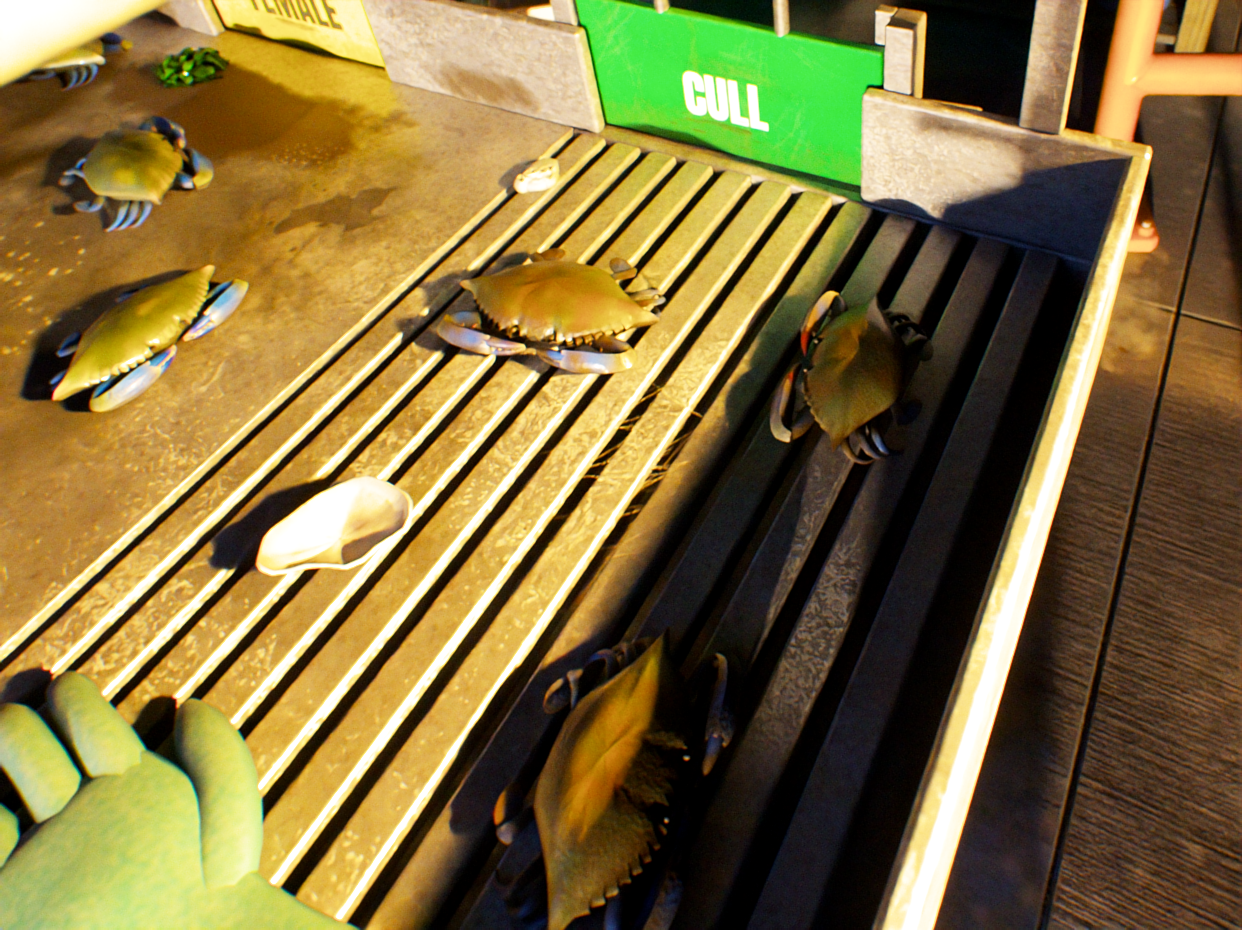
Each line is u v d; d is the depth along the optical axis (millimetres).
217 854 400
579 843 388
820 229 750
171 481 575
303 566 504
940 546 516
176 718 451
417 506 554
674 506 544
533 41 802
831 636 481
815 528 529
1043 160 647
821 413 563
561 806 398
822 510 538
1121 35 1738
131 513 559
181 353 659
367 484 546
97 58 959
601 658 477
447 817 426
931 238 711
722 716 433
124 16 236
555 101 837
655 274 696
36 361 659
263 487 585
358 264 722
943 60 2600
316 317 679
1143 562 1439
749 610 494
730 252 711
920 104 668
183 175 789
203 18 1011
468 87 879
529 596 506
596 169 801
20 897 387
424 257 724
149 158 788
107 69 980
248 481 574
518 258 718
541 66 817
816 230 742
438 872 409
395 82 929
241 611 508
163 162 791
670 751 419
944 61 2596
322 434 597
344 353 668
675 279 703
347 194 791
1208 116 2332
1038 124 631
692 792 438
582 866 384
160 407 621
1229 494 1521
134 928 375
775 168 791
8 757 430
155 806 412
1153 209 2072
